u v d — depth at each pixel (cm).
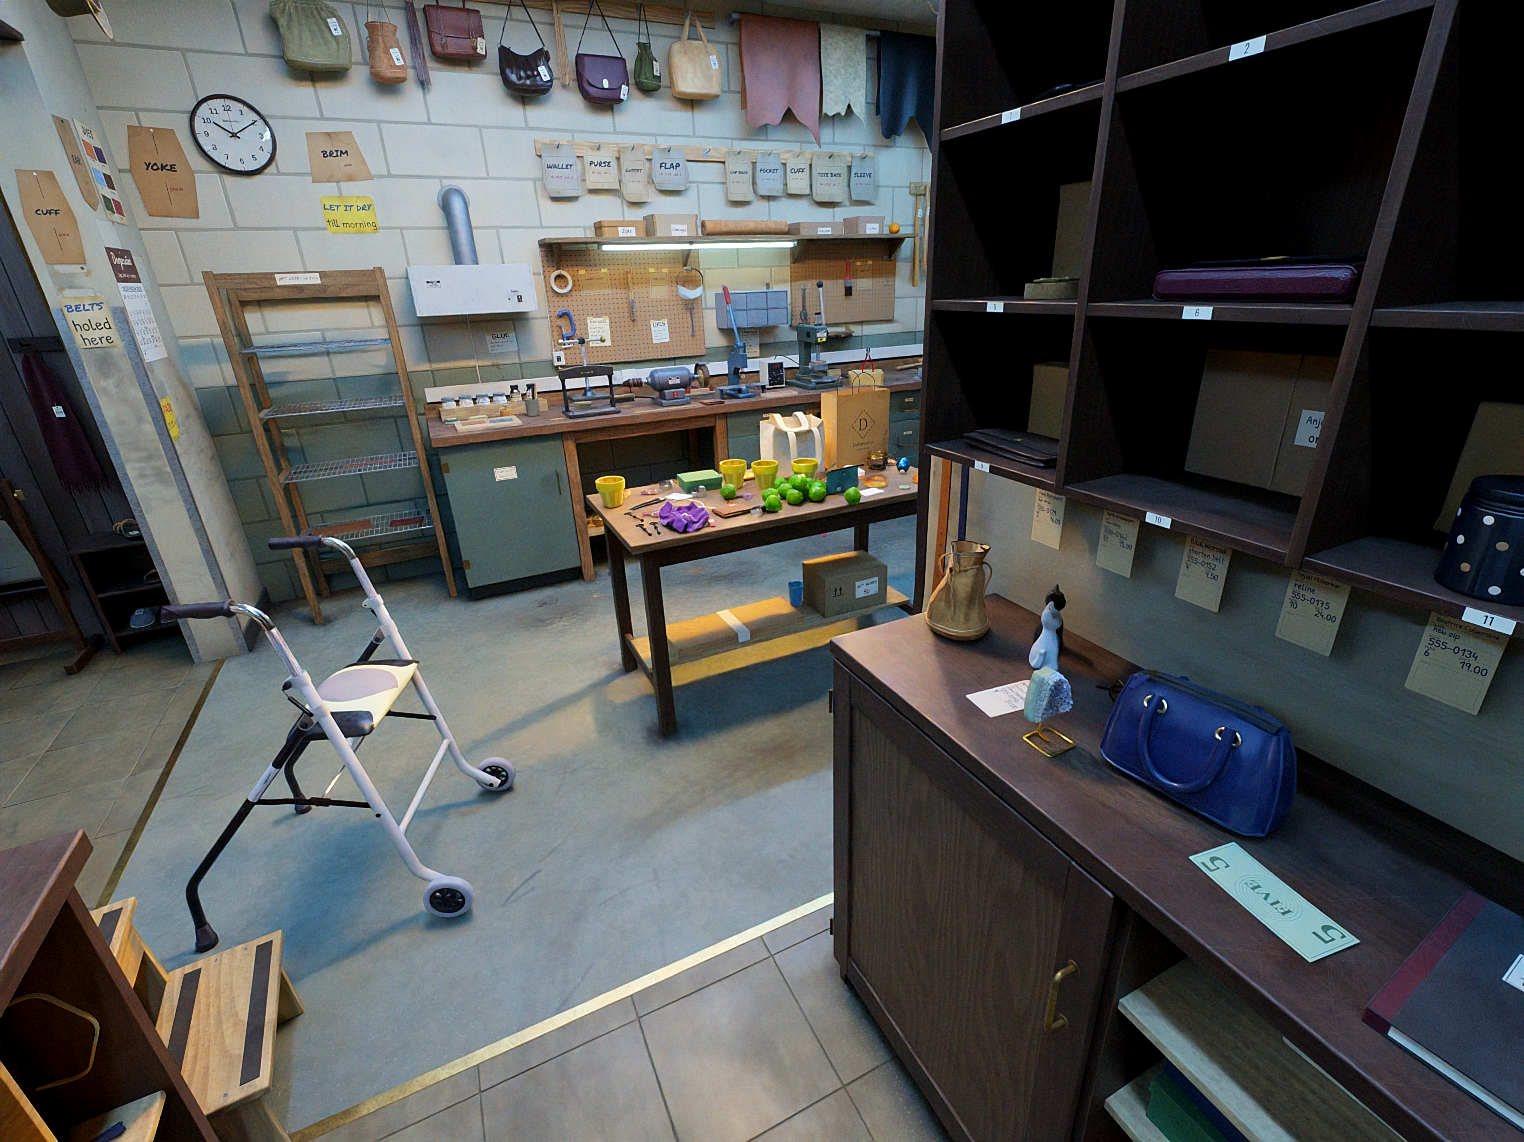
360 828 214.0
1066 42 100.3
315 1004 161.5
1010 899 96.3
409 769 239.5
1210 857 78.2
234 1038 131.4
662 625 236.1
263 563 364.6
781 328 448.7
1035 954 93.8
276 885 194.5
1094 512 118.3
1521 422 63.3
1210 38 76.0
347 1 307.6
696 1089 141.8
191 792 232.3
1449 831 80.7
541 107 352.0
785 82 388.1
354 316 346.5
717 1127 135.3
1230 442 87.4
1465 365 67.1
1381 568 62.5
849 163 430.4
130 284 278.2
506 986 164.0
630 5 352.8
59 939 85.5
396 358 324.4
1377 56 62.7
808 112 399.6
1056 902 87.9
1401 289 57.9
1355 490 65.7
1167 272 77.2
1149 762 86.0
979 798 96.9
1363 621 85.7
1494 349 68.6
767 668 292.9
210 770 242.8
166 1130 99.9
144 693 291.9
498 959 170.7
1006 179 103.5
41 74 241.6
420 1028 155.4
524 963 169.4
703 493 262.3
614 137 370.9
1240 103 79.6
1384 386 61.8
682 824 210.8
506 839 207.6
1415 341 61.6
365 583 191.9
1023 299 96.0
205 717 273.5
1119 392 88.2
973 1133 118.8
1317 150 79.6
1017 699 108.2
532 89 337.1
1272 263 75.0
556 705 272.7
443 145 339.5
